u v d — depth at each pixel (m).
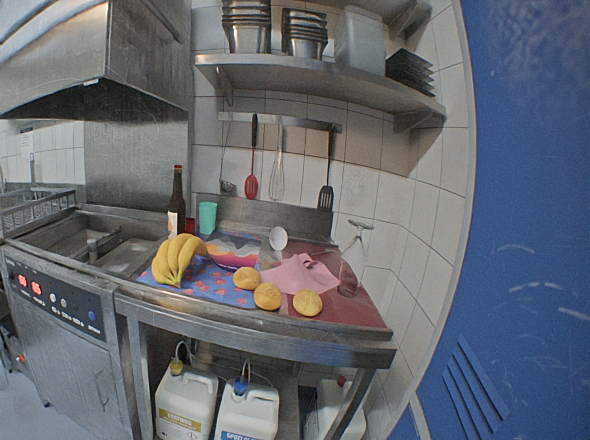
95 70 0.445
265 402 0.746
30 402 1.082
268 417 0.689
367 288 0.961
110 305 0.595
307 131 0.917
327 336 0.411
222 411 0.732
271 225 1.064
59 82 0.485
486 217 0.096
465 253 0.142
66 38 0.449
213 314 0.492
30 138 1.512
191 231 0.883
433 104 0.420
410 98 0.473
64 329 0.716
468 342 0.108
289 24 0.637
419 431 0.155
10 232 0.854
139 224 1.191
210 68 0.732
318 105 0.870
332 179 0.924
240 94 0.981
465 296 0.132
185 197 1.090
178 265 0.569
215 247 0.823
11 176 1.711
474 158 0.114
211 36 0.950
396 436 0.209
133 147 1.120
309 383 1.195
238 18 0.623
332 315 0.466
